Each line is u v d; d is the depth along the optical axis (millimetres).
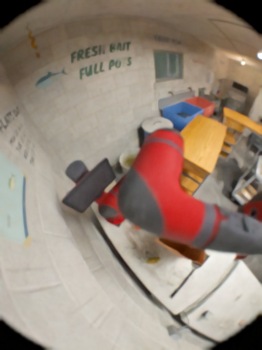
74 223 629
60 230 435
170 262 598
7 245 135
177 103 1895
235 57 1147
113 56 849
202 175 950
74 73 798
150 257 647
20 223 231
